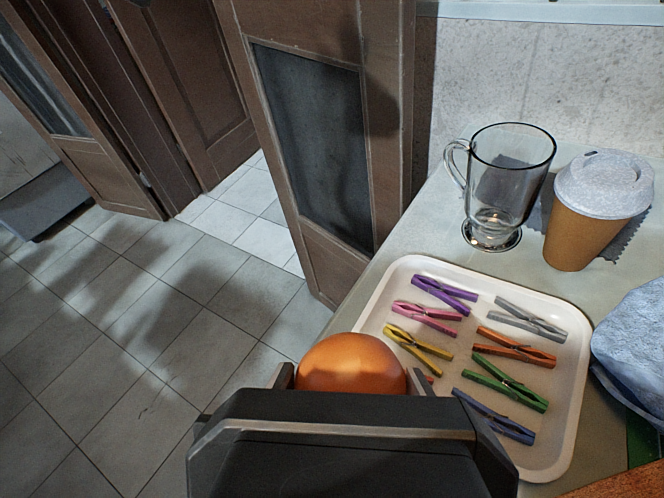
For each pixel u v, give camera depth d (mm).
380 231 748
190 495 133
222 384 1243
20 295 1664
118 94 1422
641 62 440
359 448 118
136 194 1706
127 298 1553
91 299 1581
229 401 144
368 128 579
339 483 104
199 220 1800
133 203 1802
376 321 395
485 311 386
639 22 418
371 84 516
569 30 455
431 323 379
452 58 556
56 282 1681
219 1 653
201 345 1352
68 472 1138
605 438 303
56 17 1183
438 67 577
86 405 1270
